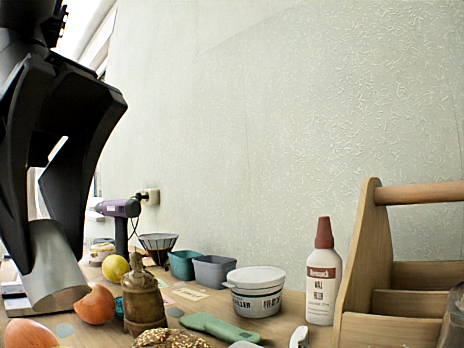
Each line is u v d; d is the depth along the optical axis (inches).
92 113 7.04
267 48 28.28
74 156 7.05
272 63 27.84
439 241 16.10
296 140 25.89
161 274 29.96
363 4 19.90
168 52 43.61
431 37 15.85
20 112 4.41
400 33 17.82
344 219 22.25
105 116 6.99
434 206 16.61
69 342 12.62
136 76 52.84
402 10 17.29
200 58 36.93
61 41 87.67
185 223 38.92
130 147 53.30
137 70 52.69
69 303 6.22
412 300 11.14
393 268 15.67
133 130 52.43
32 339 8.19
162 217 43.67
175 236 32.65
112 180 61.16
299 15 25.08
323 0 22.88
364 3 19.81
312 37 24.17
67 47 93.51
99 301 15.42
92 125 6.99
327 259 15.82
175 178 40.78
